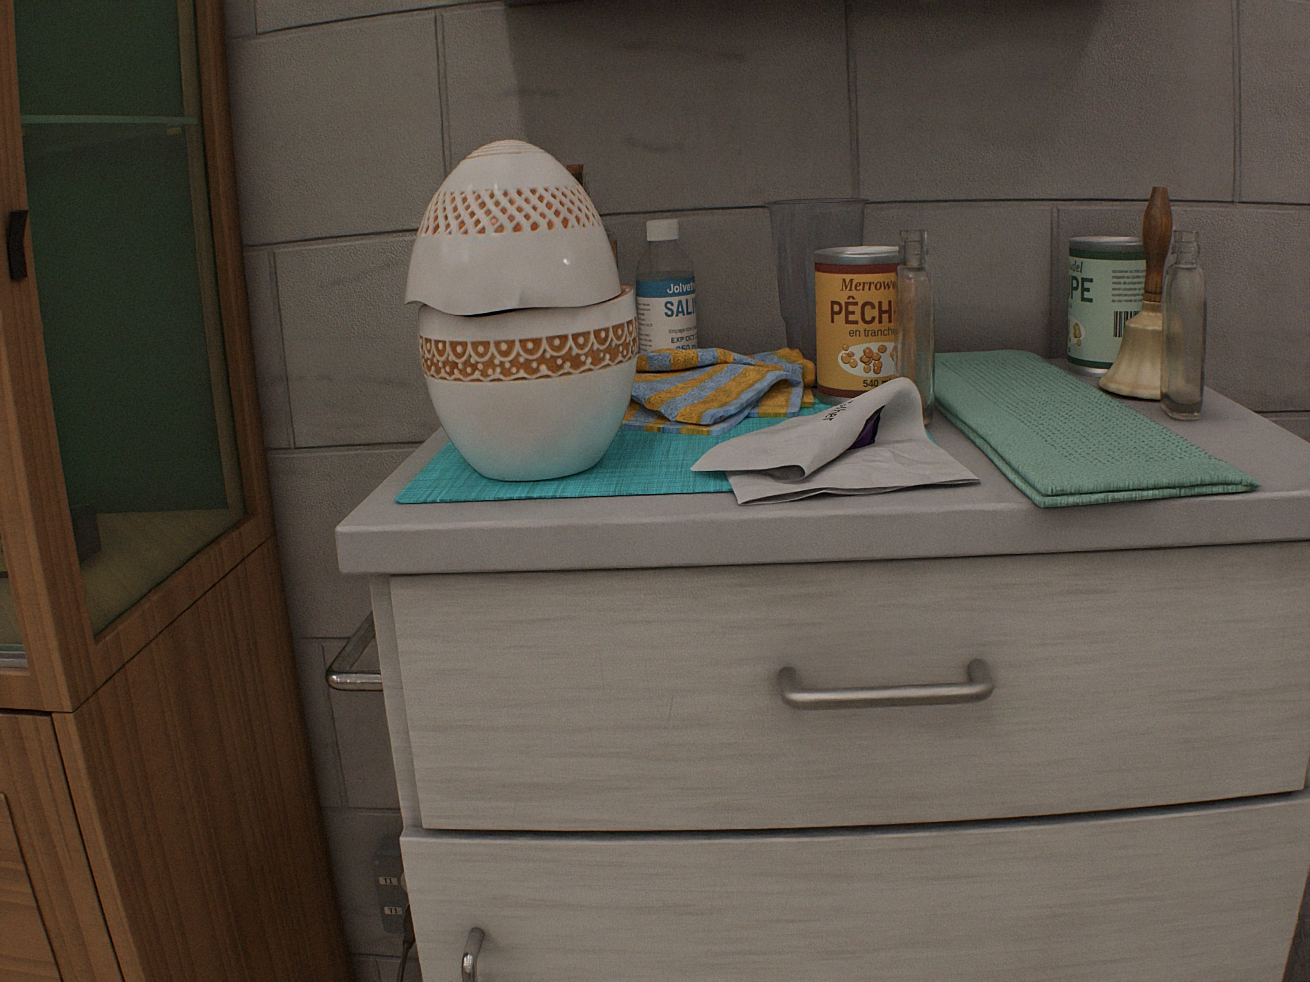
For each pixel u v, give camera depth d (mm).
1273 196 989
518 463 706
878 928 715
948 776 684
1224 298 1020
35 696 757
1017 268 1033
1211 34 955
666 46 1006
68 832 788
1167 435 717
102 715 799
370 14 1017
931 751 680
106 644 812
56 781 776
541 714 694
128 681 842
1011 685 665
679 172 1036
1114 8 959
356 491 1145
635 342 730
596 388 694
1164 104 978
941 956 718
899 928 714
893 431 770
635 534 649
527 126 1035
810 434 694
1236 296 1019
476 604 678
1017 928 708
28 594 735
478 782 711
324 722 1220
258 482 1116
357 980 1315
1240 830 678
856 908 712
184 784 925
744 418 859
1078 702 664
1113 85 978
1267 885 688
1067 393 847
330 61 1032
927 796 689
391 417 1121
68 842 790
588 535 651
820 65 999
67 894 805
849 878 706
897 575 652
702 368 914
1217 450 706
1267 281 1011
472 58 1022
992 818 690
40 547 727
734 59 1004
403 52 1025
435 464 783
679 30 1001
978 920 708
